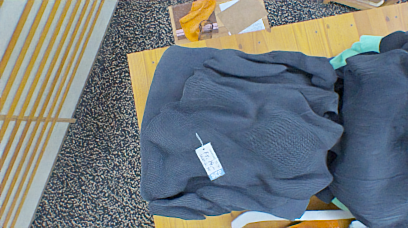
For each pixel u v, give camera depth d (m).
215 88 0.254
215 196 0.272
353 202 0.281
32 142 1.276
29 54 1.067
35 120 1.244
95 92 1.677
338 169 0.282
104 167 1.612
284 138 0.239
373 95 0.240
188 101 0.255
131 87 1.681
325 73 0.270
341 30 0.476
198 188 0.284
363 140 0.247
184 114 0.265
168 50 0.349
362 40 0.342
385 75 0.242
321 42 0.473
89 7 1.390
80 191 1.593
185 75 0.313
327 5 1.760
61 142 1.607
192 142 0.248
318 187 0.275
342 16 0.480
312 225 0.417
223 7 0.970
